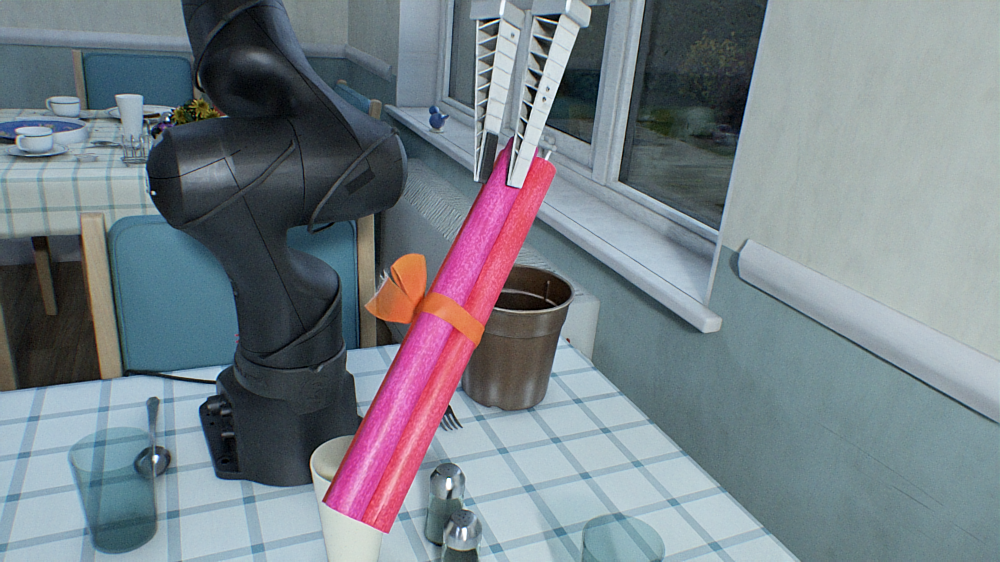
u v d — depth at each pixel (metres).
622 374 1.399
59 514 0.709
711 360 1.155
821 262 0.937
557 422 0.947
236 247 0.666
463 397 0.983
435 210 2.000
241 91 0.720
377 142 0.708
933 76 0.775
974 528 0.777
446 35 2.533
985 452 0.759
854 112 0.870
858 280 0.887
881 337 0.844
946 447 0.799
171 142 0.621
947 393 0.785
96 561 0.659
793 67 0.949
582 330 1.458
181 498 0.747
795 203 0.968
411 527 0.740
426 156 2.360
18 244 2.985
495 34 0.464
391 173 0.722
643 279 1.250
